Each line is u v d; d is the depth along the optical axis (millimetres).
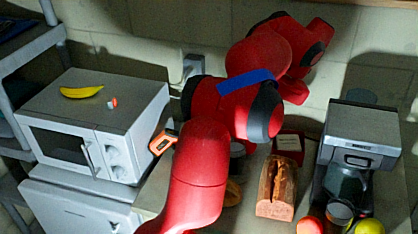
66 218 1291
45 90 1268
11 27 1297
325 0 1006
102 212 1171
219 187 616
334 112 958
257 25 817
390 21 1009
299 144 1199
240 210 1072
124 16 1287
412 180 1349
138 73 1444
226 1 1127
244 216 1055
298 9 1070
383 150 857
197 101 657
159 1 1203
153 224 676
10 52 1188
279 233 1006
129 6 1253
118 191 1222
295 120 1343
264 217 1050
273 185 1061
